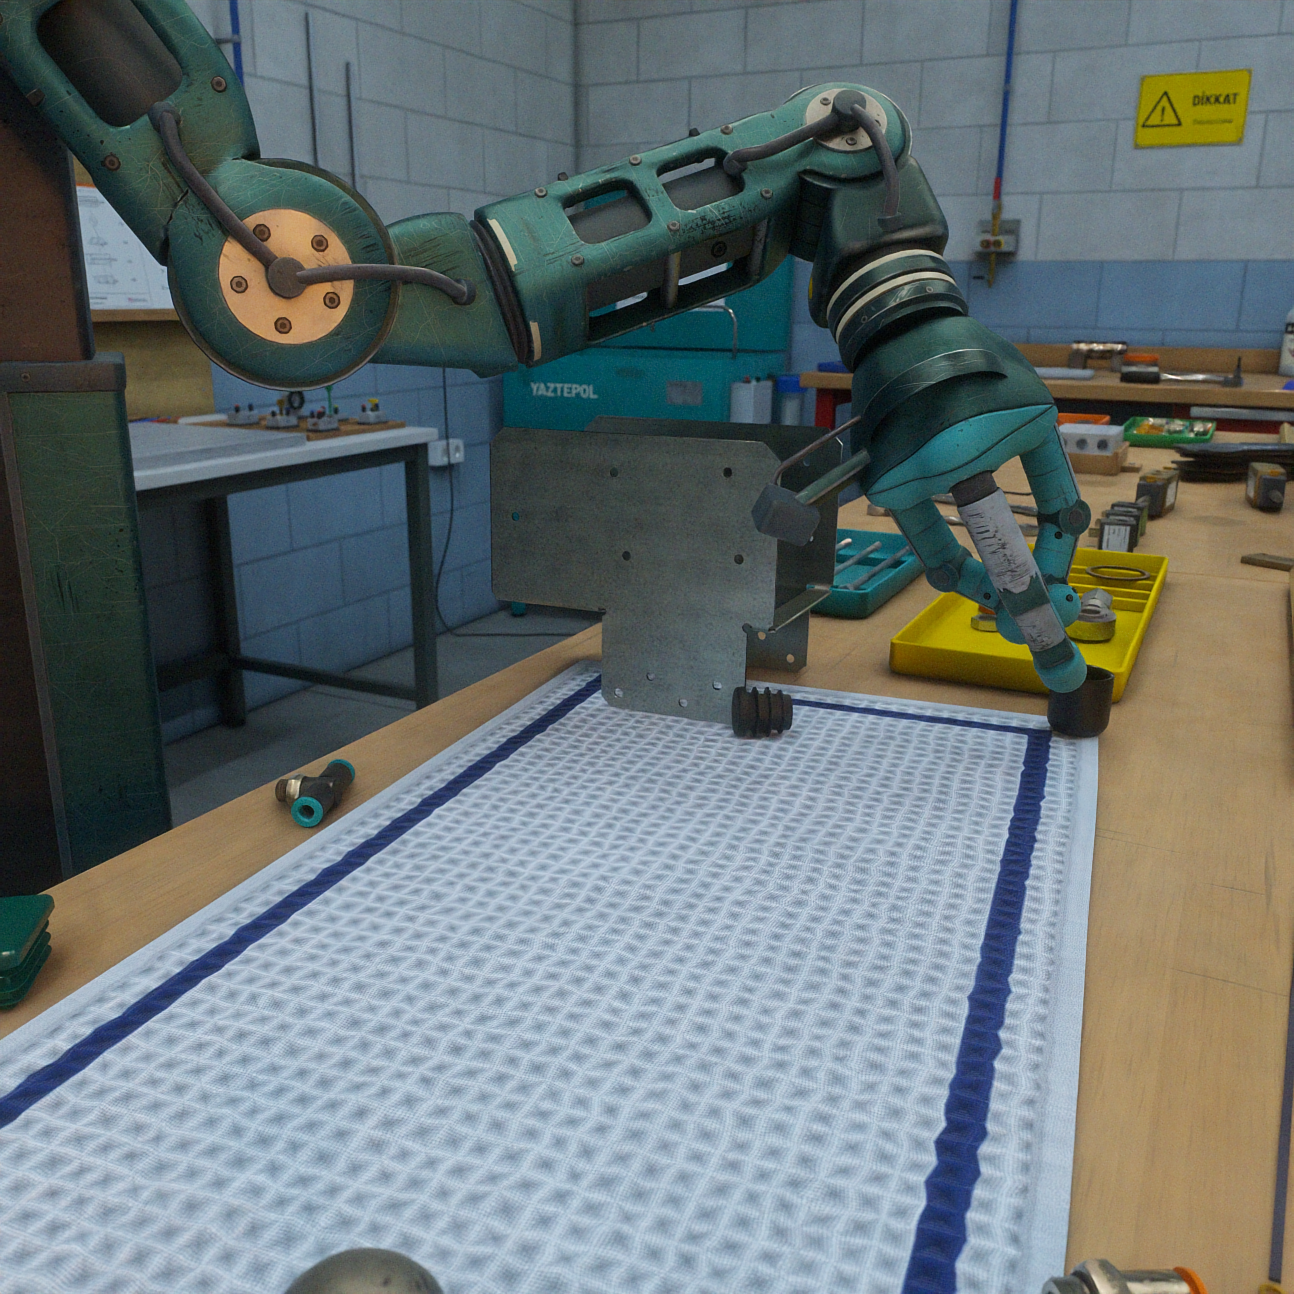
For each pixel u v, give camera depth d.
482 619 4.203
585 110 4.324
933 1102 0.329
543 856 0.470
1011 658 0.675
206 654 3.102
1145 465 1.602
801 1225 0.285
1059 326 3.804
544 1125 0.318
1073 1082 0.337
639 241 0.531
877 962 0.397
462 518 4.044
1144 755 0.587
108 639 0.691
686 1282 0.268
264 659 3.078
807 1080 0.337
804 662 0.707
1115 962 0.404
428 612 2.785
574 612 4.305
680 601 0.608
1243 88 3.429
